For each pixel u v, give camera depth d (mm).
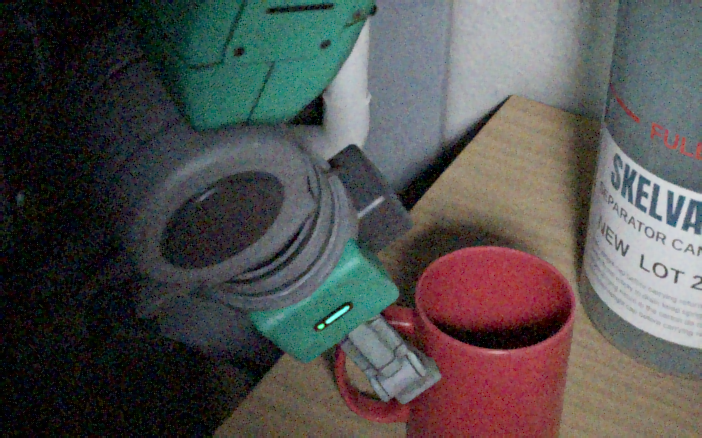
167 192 526
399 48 1134
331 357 903
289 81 527
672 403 879
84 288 1134
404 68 1142
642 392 885
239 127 534
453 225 998
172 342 1473
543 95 1107
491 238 989
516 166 1048
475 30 1107
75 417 1623
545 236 991
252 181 541
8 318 1193
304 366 897
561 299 814
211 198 535
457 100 1148
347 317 654
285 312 628
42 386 1623
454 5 1105
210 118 521
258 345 1091
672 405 878
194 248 551
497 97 1129
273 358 1081
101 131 544
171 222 537
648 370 899
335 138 1060
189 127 531
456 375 782
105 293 650
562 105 1103
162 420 1548
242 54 502
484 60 1117
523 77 1108
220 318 1111
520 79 1110
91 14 1277
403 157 1188
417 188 1197
